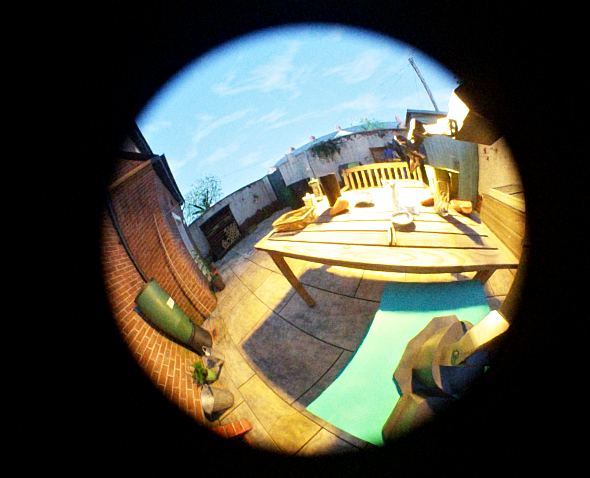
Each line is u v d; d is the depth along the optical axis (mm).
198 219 2752
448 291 113
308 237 505
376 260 271
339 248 372
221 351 498
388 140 1686
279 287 1352
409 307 177
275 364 489
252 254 2483
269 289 1372
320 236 476
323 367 436
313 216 671
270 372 397
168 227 640
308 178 3666
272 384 266
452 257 124
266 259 2051
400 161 1663
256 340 739
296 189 3633
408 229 302
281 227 662
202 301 1078
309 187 3640
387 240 310
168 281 499
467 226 109
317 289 1153
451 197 239
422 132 88
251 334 809
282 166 3975
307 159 3224
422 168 1462
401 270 225
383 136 1684
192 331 388
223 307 1243
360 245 353
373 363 104
